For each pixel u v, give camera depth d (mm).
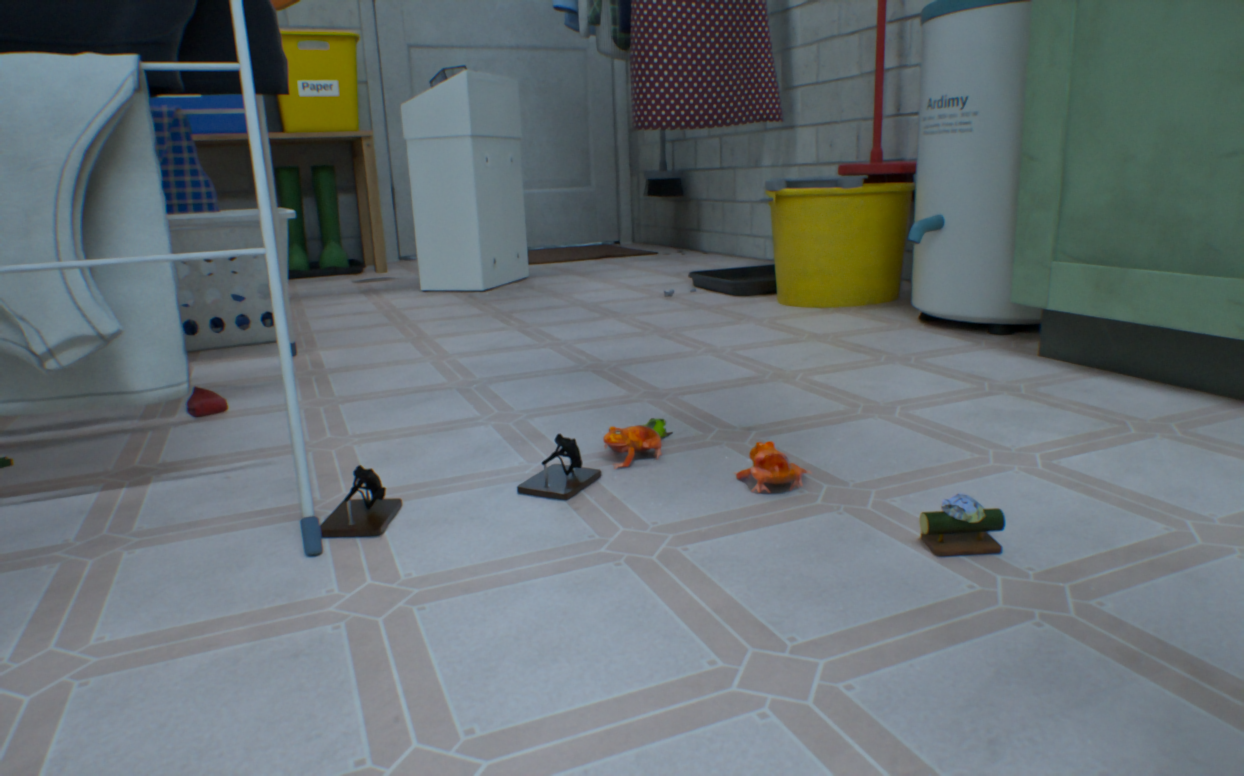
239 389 1340
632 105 2428
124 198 809
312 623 610
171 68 793
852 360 1369
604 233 3790
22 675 557
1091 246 1167
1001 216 1457
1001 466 868
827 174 2530
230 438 1076
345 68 2846
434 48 3344
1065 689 498
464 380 1338
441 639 583
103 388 842
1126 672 512
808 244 1855
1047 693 495
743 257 3043
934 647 548
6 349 782
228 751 473
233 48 892
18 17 783
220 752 473
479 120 2307
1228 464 847
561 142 3624
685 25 2432
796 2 2546
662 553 702
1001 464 873
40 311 763
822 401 1137
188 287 1629
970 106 1446
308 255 3320
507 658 557
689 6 2423
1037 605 594
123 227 812
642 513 787
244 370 1481
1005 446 928
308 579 680
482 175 2347
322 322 1971
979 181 1463
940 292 1564
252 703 517
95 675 554
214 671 553
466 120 2262
